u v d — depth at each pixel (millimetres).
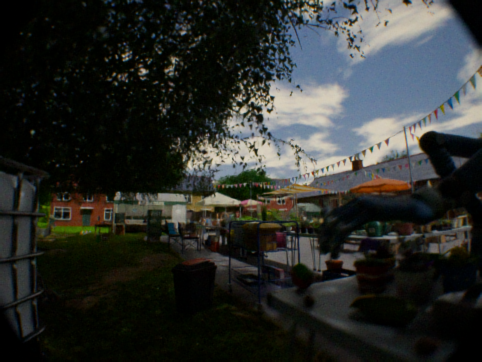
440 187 540
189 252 6723
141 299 2672
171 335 1815
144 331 1860
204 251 6916
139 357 1463
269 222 2486
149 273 4043
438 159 961
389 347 378
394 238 2364
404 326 452
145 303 2543
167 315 2229
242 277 3016
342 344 465
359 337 429
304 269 771
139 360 1426
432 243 6933
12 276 935
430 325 435
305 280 760
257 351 1584
